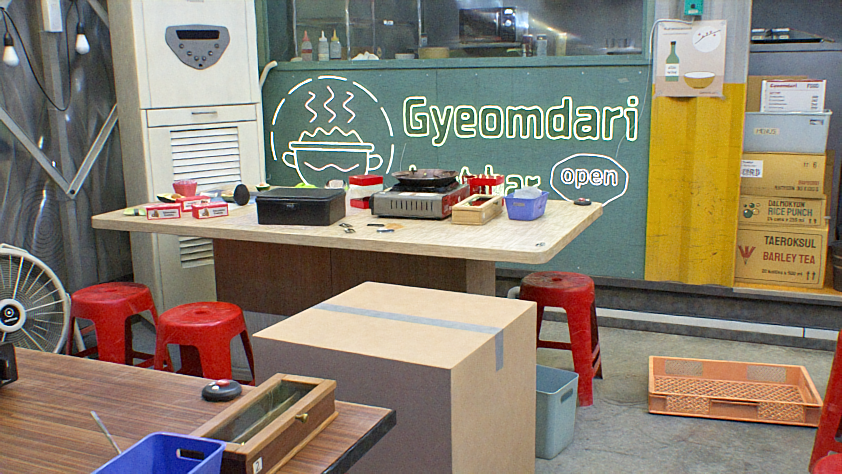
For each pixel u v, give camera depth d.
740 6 3.628
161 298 4.008
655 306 4.065
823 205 3.762
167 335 2.864
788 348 3.794
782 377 3.456
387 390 2.068
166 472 1.167
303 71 4.567
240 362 3.497
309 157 4.667
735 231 3.809
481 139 4.234
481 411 2.165
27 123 5.394
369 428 1.365
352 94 4.476
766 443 2.874
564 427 2.833
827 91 4.087
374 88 4.416
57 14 3.698
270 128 4.731
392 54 6.931
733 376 3.403
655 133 3.862
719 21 3.650
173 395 1.517
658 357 3.468
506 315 2.370
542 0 6.971
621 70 3.884
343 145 4.563
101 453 1.294
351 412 1.429
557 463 2.765
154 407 1.465
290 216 3.014
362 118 4.482
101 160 4.955
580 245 4.141
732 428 2.995
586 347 3.206
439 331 2.242
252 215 3.236
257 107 4.145
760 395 3.266
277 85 4.653
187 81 3.909
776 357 3.685
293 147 4.695
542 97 4.062
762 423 3.030
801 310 3.796
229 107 4.056
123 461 1.103
